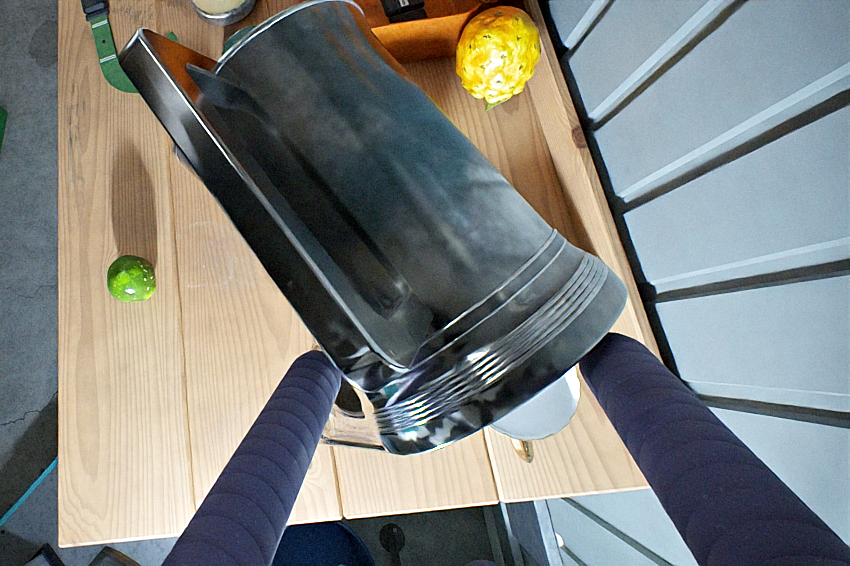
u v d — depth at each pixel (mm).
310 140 135
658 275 416
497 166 524
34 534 1053
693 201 364
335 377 145
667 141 380
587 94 476
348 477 463
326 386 137
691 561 435
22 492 1333
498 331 117
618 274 433
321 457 471
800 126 283
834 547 59
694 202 363
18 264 1522
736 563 62
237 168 93
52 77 1699
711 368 374
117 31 645
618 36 417
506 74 470
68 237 573
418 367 124
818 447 297
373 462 463
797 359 301
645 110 399
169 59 105
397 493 453
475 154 142
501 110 540
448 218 126
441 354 121
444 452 457
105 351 529
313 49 140
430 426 122
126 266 500
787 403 321
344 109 135
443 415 119
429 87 560
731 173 327
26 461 1354
